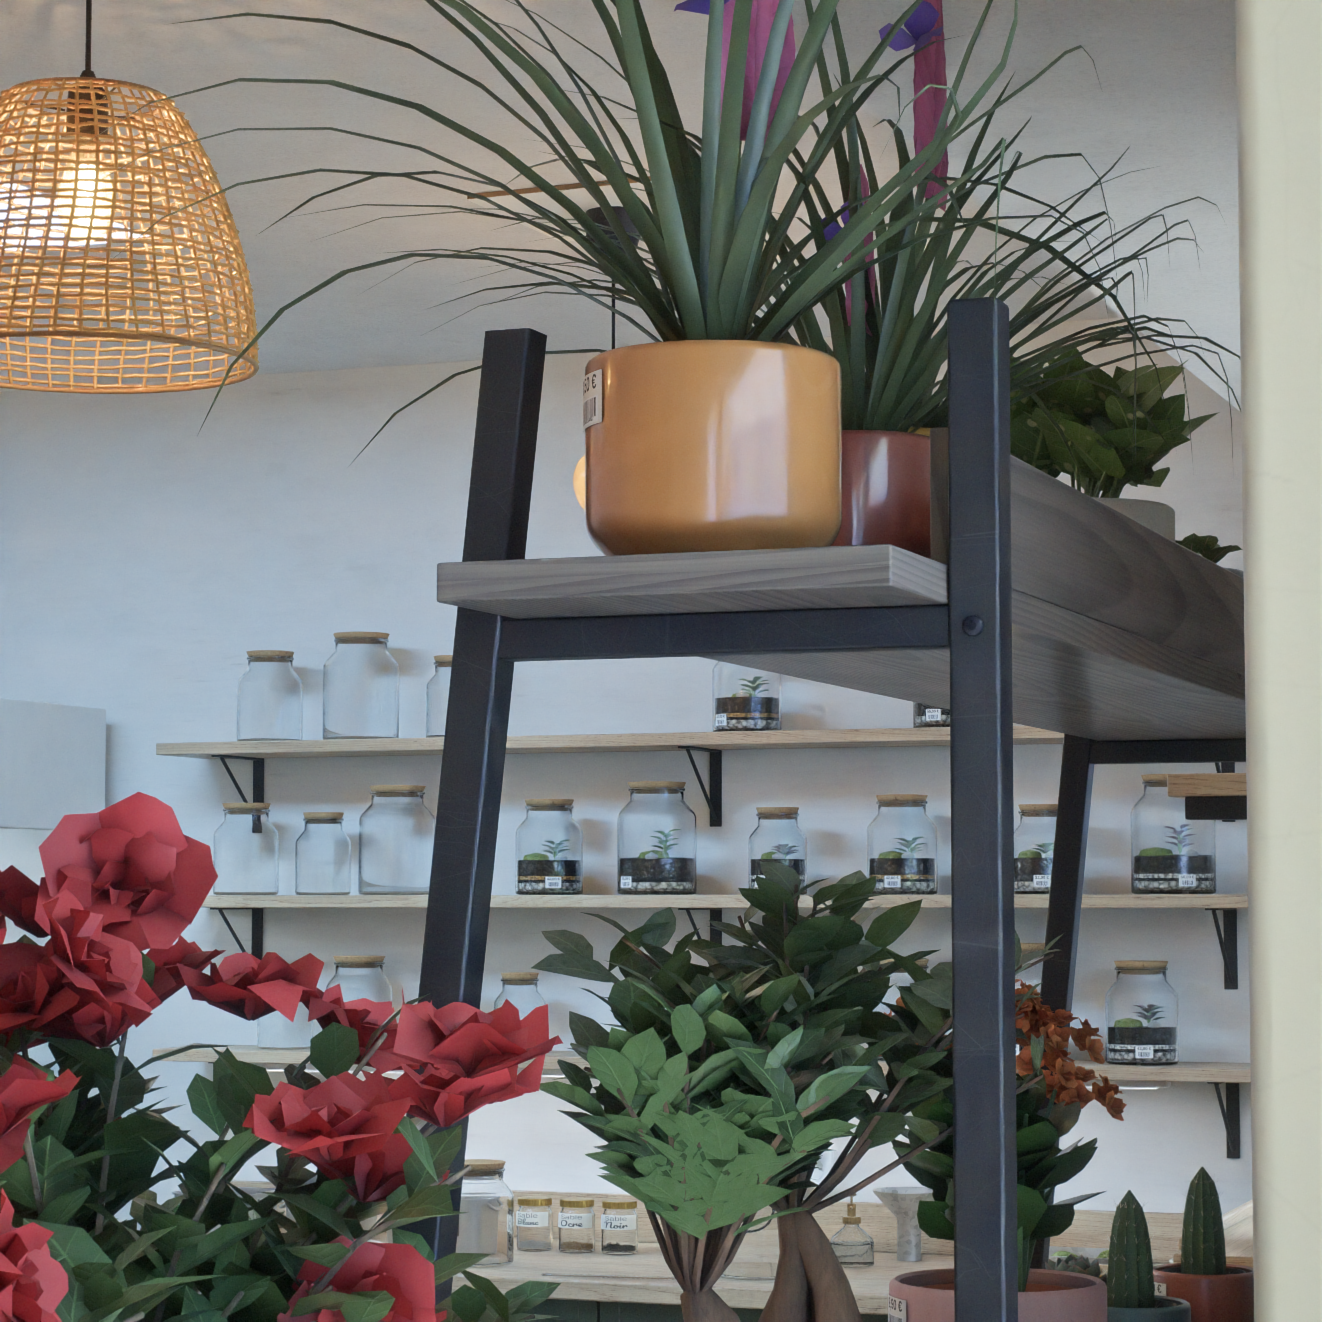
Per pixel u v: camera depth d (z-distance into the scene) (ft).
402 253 17.059
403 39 12.805
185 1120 20.819
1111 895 18.053
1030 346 19.157
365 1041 3.458
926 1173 5.558
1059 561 4.424
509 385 4.075
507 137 14.457
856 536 4.356
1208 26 7.643
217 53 13.015
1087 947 18.778
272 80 3.622
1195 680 5.340
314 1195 3.309
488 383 4.085
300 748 19.941
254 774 20.795
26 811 20.057
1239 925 18.470
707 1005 4.050
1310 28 0.730
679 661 19.817
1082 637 4.547
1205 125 8.624
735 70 3.612
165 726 21.077
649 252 4.145
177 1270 3.180
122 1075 3.417
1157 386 5.765
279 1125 3.072
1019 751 19.007
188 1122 20.811
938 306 18.601
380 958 19.985
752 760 19.601
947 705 5.907
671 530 3.772
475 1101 3.336
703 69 13.272
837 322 4.272
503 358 4.080
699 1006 4.051
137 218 10.573
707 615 3.964
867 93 4.225
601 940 19.872
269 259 17.217
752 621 3.942
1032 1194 5.401
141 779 21.113
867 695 19.368
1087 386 5.722
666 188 3.728
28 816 20.077
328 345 19.900
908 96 8.309
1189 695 5.618
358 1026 3.424
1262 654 0.725
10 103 10.818
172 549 21.151
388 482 20.619
